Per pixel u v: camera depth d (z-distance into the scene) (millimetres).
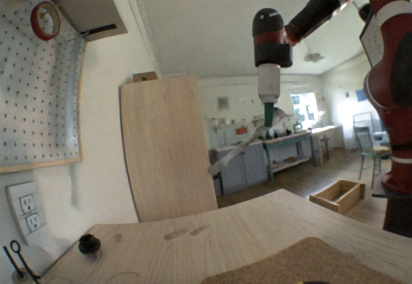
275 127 3387
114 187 501
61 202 210
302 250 173
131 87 716
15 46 90
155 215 653
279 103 3507
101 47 499
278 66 344
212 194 739
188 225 326
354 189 1174
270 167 2598
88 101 415
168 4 1148
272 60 332
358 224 174
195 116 777
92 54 433
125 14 749
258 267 163
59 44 229
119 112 685
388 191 243
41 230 108
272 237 234
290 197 381
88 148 386
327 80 3779
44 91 196
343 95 3330
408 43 114
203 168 749
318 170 2578
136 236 272
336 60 2983
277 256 178
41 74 182
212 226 313
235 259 194
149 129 712
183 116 762
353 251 125
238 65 2858
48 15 159
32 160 146
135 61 1016
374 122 2516
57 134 236
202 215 374
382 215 766
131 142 681
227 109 3144
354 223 182
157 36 1582
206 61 2491
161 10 1200
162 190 684
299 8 1368
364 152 1575
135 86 721
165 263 190
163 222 346
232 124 3059
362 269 84
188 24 1503
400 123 241
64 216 202
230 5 1307
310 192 1828
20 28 88
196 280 152
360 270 84
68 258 132
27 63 134
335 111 3680
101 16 296
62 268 97
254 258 188
